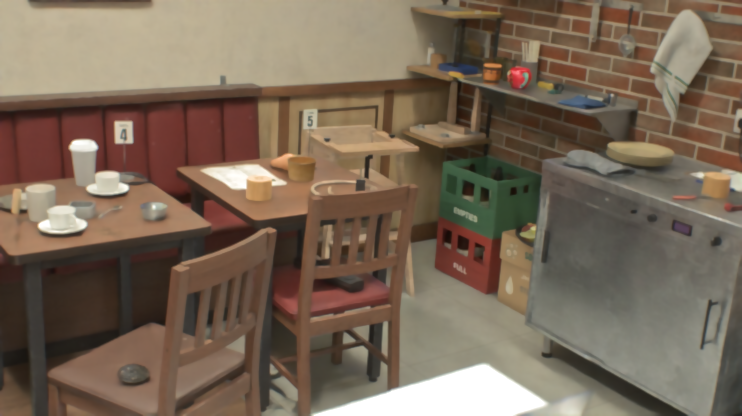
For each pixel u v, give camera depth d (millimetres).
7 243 2624
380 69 4625
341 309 3094
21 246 2607
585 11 4081
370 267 3028
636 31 3862
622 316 3323
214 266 2284
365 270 3019
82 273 3468
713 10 3545
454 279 4576
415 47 4711
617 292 3329
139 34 3867
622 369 3356
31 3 3588
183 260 2898
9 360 3455
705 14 3571
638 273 3236
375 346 3454
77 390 2470
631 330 3296
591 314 3475
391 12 4564
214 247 3734
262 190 3144
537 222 3624
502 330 4026
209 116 4064
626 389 3569
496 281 4403
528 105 4458
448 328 4014
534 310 3737
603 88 4053
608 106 3899
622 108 3872
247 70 4203
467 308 4237
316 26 4343
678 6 3675
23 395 3264
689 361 3101
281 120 4373
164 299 3700
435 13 4443
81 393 2464
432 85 4818
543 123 4387
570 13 4157
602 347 3449
